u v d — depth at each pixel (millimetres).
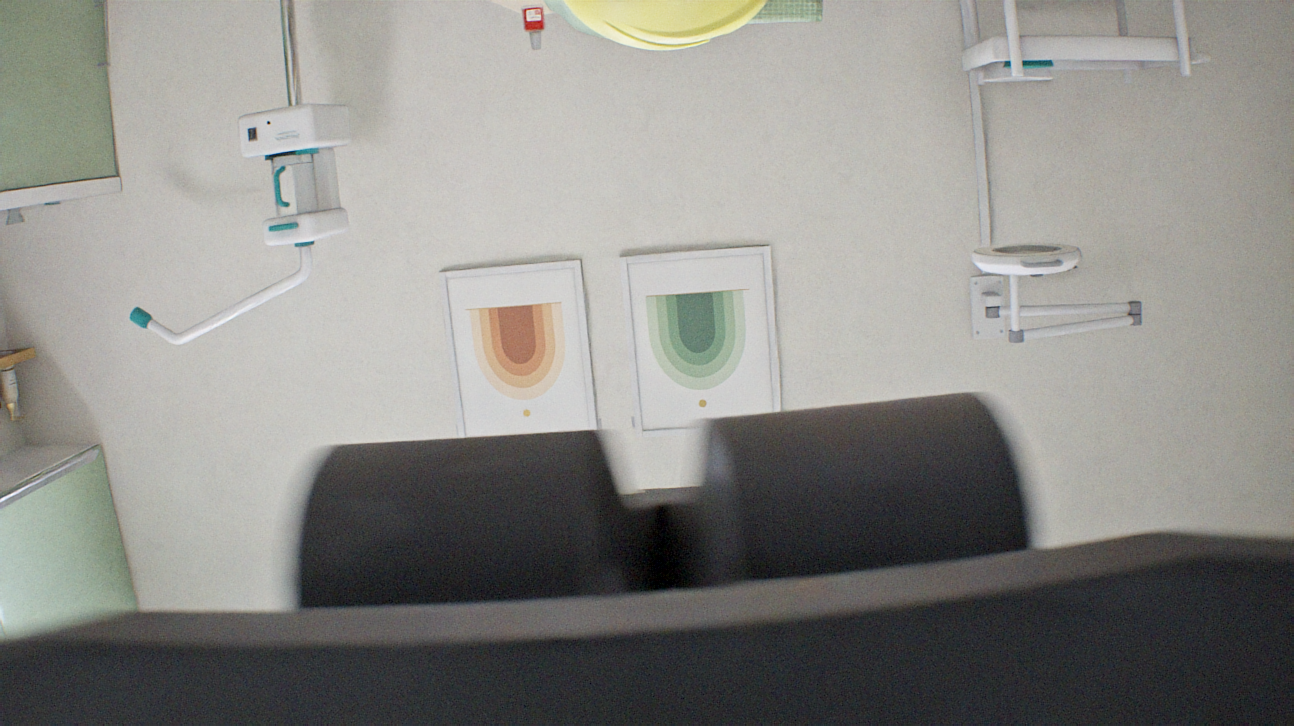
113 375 2658
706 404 2375
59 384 2701
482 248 2404
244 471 2639
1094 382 2216
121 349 2636
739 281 2305
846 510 61
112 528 2713
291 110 2016
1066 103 2102
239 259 2518
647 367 2382
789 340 2325
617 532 73
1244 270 2090
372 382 2520
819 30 2172
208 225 2515
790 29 2183
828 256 2272
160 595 2781
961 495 61
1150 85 2052
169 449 2670
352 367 2522
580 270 2357
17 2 2066
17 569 2274
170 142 2489
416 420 2520
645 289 2346
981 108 2143
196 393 2618
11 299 2679
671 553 99
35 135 2172
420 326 2469
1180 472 2215
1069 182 2138
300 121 2017
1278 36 1954
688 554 85
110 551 2691
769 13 1478
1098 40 1649
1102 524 2277
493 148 2352
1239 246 2081
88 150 2392
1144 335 2171
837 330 2302
